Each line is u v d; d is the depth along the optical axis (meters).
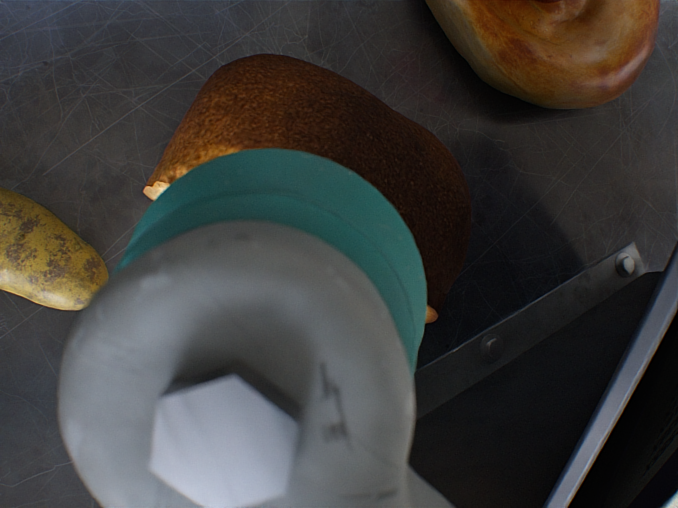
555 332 0.355
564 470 0.092
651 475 0.124
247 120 0.228
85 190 0.269
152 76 0.288
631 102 0.412
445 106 0.350
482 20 0.320
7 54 0.263
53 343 0.256
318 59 0.323
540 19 0.355
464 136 0.352
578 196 0.380
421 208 0.252
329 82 0.257
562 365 0.298
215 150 0.225
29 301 0.254
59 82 0.270
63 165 0.267
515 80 0.334
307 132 0.228
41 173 0.263
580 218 0.379
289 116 0.231
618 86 0.358
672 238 0.411
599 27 0.360
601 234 0.384
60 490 0.249
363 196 0.051
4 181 0.256
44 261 0.229
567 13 0.370
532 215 0.364
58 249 0.234
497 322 0.344
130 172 0.278
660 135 0.420
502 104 0.366
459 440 0.265
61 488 0.249
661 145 0.419
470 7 0.319
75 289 0.237
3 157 0.257
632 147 0.406
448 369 0.325
